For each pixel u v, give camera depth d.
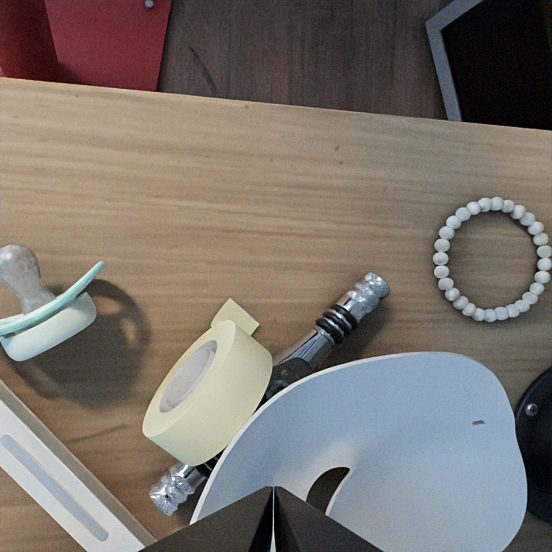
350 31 1.197
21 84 0.189
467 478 0.221
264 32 1.149
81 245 0.197
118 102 0.197
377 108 1.225
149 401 0.207
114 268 0.201
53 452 0.183
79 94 0.194
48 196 0.193
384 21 1.215
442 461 0.219
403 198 0.228
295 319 0.220
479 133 0.235
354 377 0.167
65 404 0.200
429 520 0.232
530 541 0.256
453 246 0.236
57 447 0.191
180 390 0.192
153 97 0.200
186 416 0.156
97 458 0.204
